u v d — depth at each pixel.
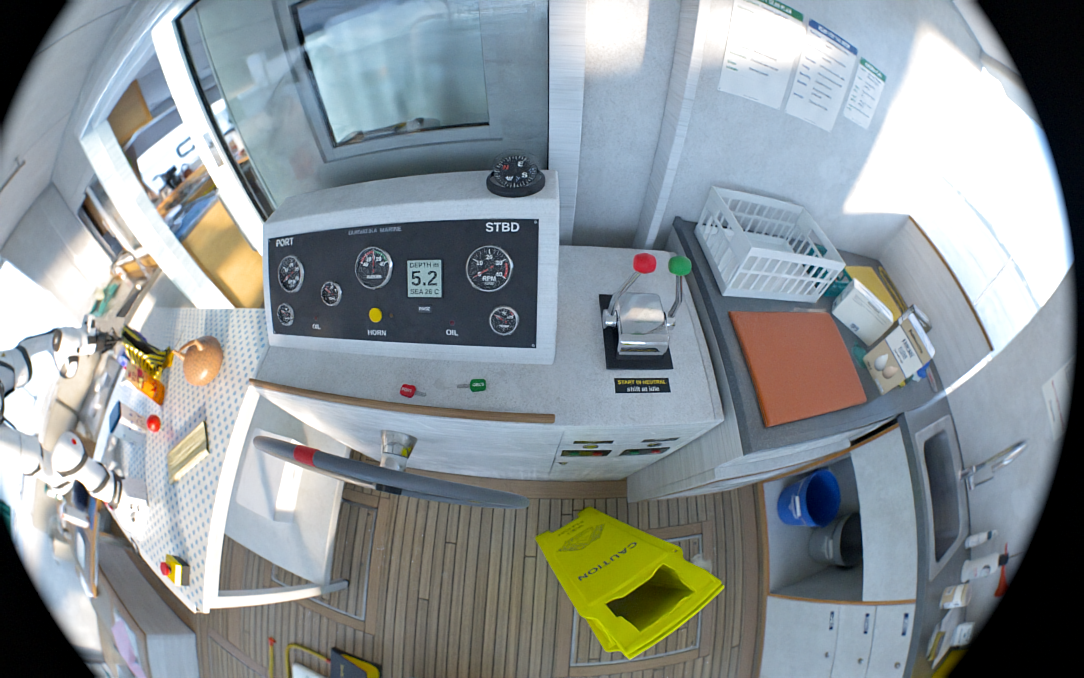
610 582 0.482
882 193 0.574
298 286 0.629
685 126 0.557
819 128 0.515
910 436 0.366
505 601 0.958
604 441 0.642
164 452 0.497
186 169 1.895
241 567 0.878
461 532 1.147
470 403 0.586
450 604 0.943
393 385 0.611
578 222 0.941
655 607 0.472
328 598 0.891
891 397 0.460
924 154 0.357
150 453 0.481
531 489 1.261
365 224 0.605
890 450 0.437
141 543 0.285
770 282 0.716
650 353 0.607
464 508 1.213
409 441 0.711
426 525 1.161
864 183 0.582
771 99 0.507
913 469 0.320
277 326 0.662
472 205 0.585
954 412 0.328
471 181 0.628
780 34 0.356
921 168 0.403
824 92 0.424
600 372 0.615
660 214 0.767
